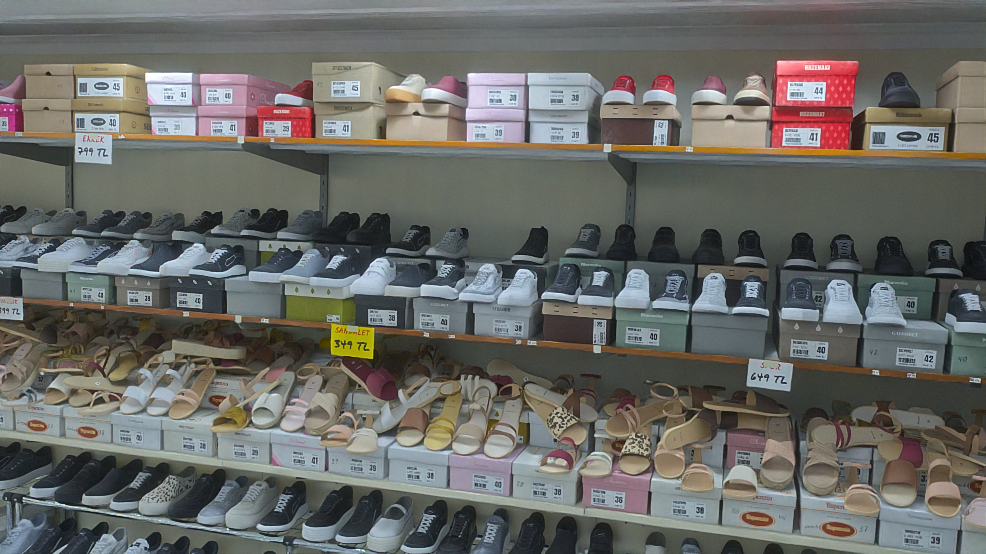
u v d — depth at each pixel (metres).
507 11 2.881
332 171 3.545
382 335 3.542
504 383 3.025
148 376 3.137
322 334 3.614
